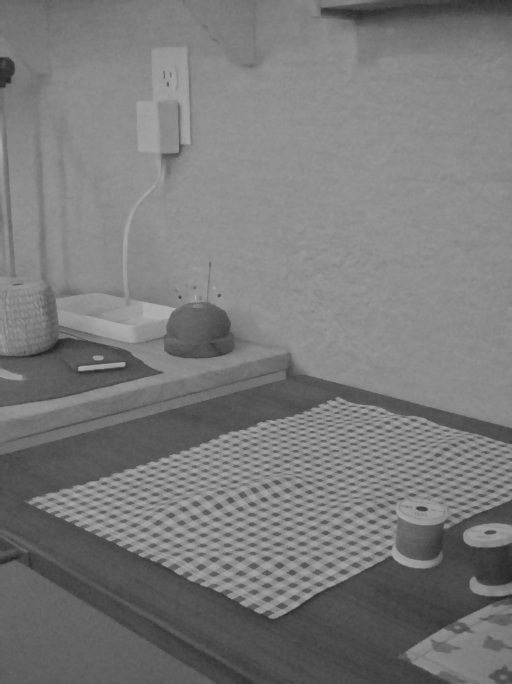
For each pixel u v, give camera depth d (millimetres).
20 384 978
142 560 656
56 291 1366
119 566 648
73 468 822
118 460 839
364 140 1020
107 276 1396
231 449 859
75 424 937
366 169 1024
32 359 1072
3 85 1342
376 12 982
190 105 1206
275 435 893
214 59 1164
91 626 988
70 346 1127
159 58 1228
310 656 541
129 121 1301
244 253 1180
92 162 1377
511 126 894
